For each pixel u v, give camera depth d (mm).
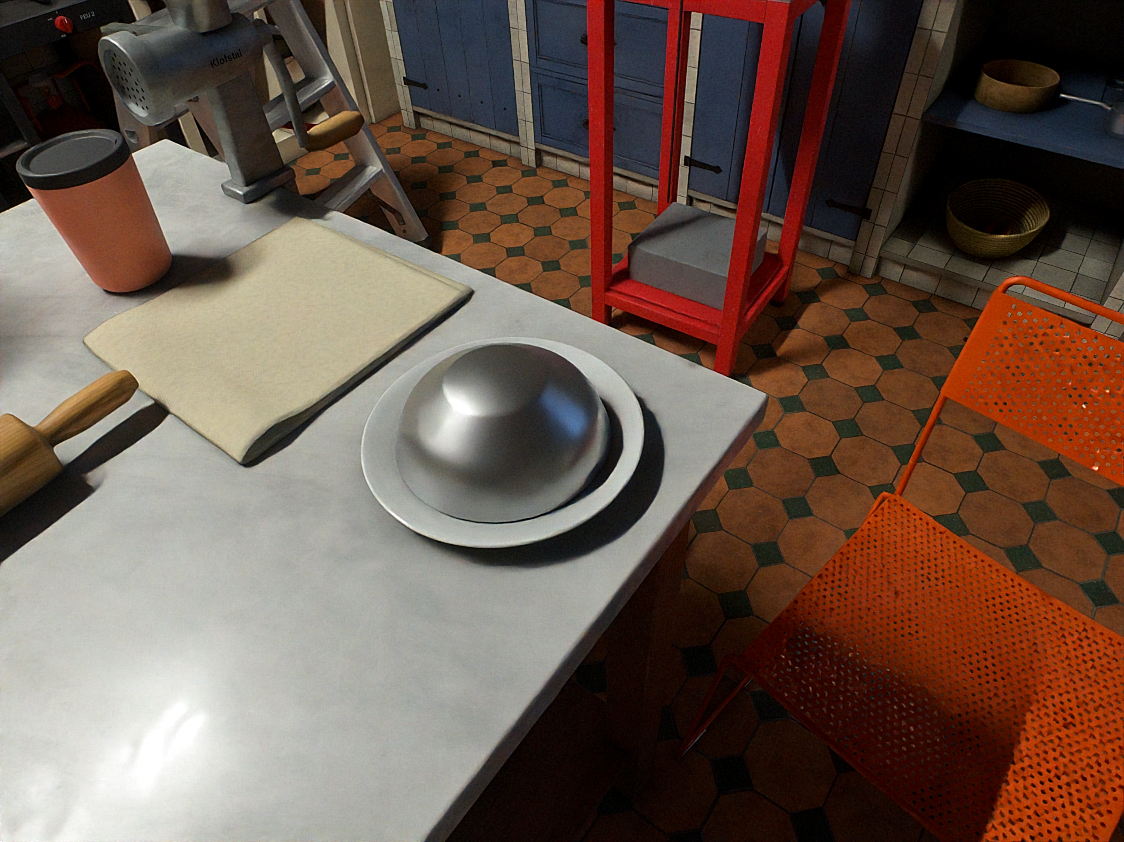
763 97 1302
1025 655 849
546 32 2245
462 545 449
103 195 613
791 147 1981
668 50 1712
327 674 414
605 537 472
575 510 468
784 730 1212
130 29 1534
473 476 455
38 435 501
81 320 662
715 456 516
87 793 373
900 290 2033
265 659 422
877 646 861
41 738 394
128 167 627
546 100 2409
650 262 1794
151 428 559
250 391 567
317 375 582
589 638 433
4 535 493
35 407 582
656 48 2054
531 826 947
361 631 432
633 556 461
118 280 669
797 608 892
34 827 362
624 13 2043
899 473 1581
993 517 1490
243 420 539
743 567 1435
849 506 1526
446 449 461
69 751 388
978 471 1575
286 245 720
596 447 488
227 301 662
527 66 2360
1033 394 796
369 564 465
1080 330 743
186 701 406
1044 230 2038
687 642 1330
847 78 1782
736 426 535
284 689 409
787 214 1806
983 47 2008
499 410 459
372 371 594
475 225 2364
